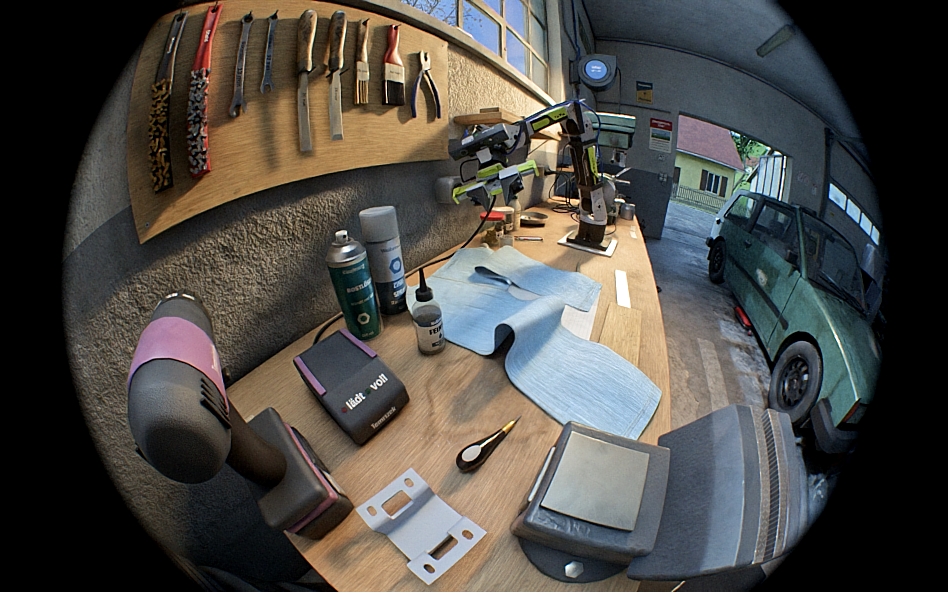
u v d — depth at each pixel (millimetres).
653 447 128
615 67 1272
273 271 327
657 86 2579
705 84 2011
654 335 380
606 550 74
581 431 153
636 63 2543
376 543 131
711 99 2094
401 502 175
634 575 52
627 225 1069
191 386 52
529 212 1074
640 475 108
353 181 421
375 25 279
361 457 214
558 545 102
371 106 369
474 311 458
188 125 115
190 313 89
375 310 382
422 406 283
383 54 331
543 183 1470
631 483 105
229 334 266
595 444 137
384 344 382
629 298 493
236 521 196
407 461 217
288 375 303
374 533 140
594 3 1629
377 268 397
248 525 222
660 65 2319
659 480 104
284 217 322
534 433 248
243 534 195
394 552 126
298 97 239
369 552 121
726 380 1099
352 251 320
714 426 100
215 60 99
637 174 3571
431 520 159
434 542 139
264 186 261
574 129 568
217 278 239
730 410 97
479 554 131
